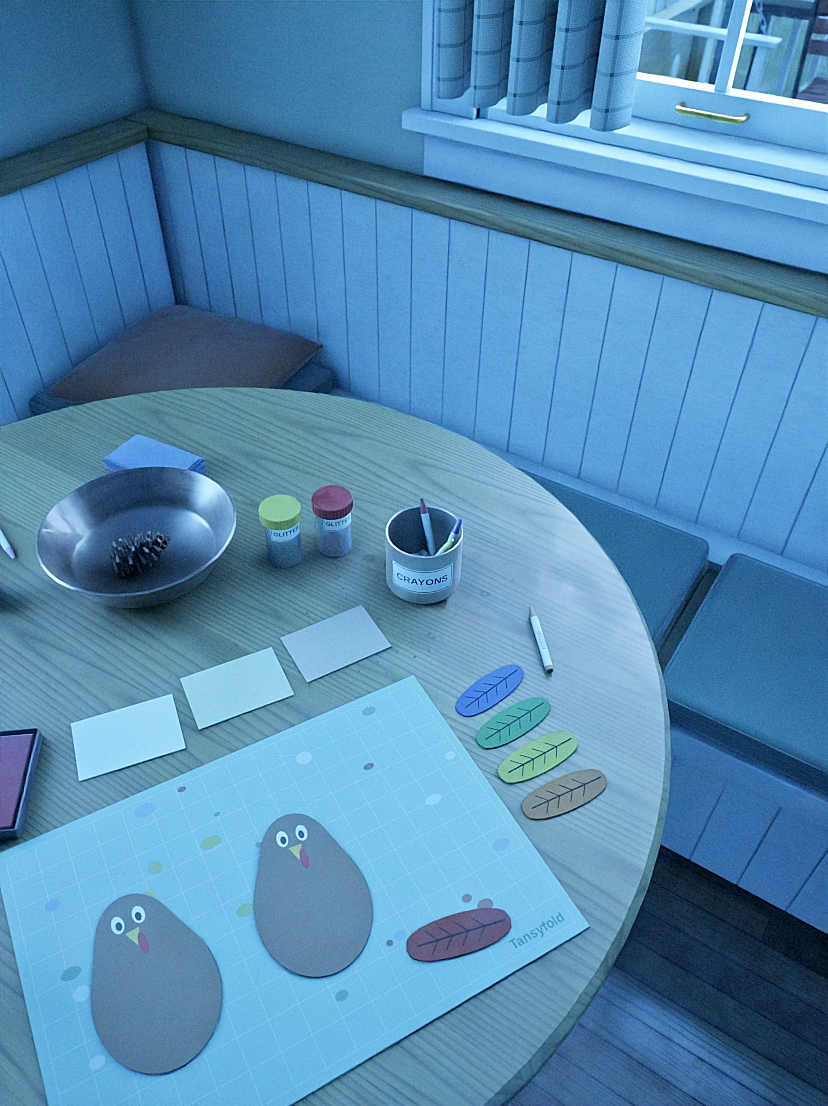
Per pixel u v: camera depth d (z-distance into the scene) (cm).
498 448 178.0
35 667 91.3
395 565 95.6
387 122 156.4
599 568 102.7
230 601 98.4
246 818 78.6
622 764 83.2
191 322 179.9
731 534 158.7
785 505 149.1
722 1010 138.1
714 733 124.2
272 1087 63.1
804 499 146.7
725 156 128.6
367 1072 64.0
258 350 175.3
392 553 95.0
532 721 86.5
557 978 68.9
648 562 146.0
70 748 84.1
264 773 82.0
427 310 167.5
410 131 154.9
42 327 176.6
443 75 130.2
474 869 75.2
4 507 110.0
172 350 173.0
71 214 172.2
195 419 124.3
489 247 151.8
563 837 77.7
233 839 77.1
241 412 125.6
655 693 89.4
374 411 126.0
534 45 120.9
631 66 117.7
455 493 112.6
